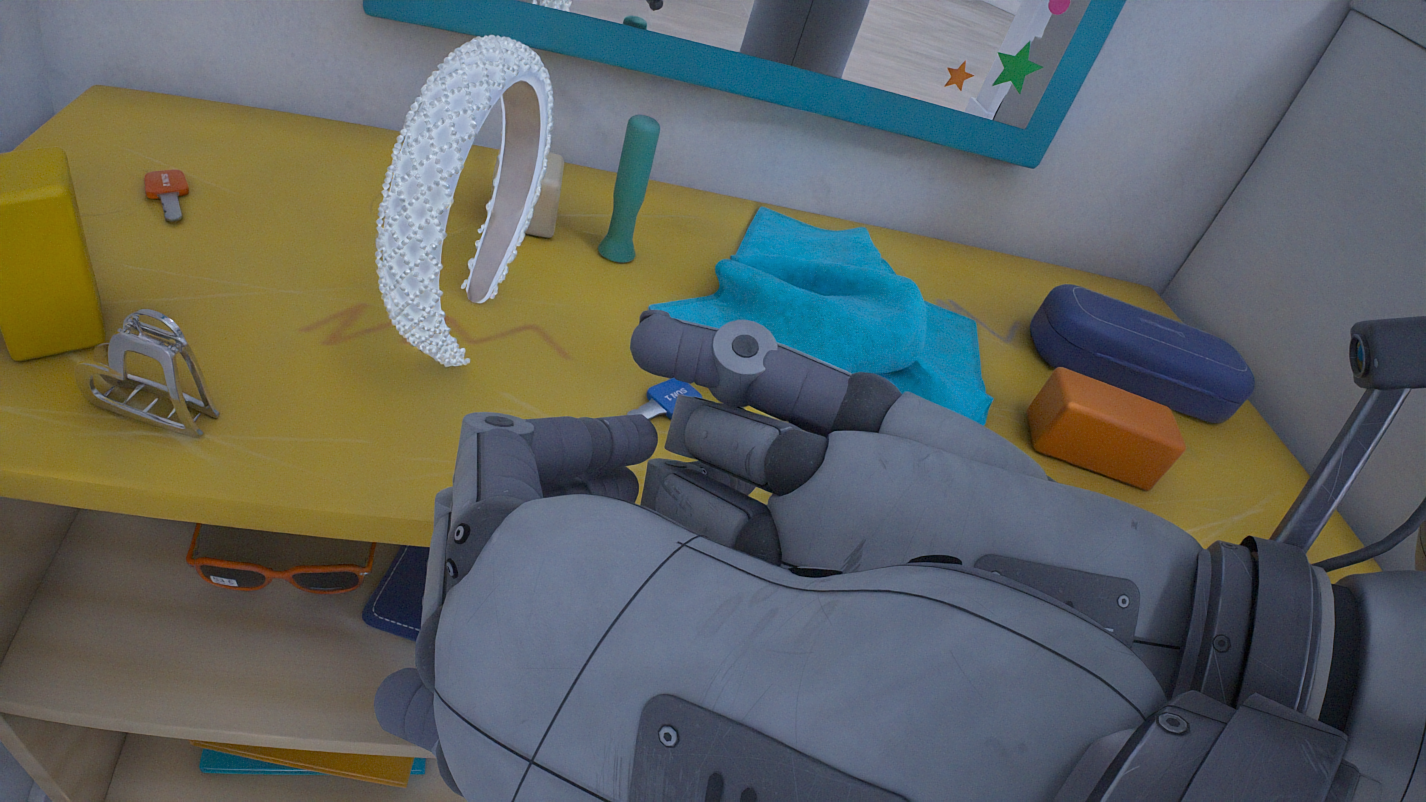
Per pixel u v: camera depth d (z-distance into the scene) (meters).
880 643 0.096
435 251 0.286
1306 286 0.559
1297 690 0.146
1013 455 0.192
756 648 0.102
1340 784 0.073
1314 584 0.160
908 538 0.176
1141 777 0.078
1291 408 0.561
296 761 0.605
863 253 0.531
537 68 0.324
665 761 0.103
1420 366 0.168
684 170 0.577
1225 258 0.639
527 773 0.117
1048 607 0.100
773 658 0.101
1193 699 0.089
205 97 0.496
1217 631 0.159
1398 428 0.476
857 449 0.185
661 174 0.578
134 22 0.456
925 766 0.089
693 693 0.102
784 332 0.434
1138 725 0.088
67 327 0.295
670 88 0.535
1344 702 0.146
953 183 0.609
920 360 0.433
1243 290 0.617
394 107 0.521
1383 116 0.502
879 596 0.101
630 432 0.210
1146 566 0.173
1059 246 0.662
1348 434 0.177
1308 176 0.564
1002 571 0.173
